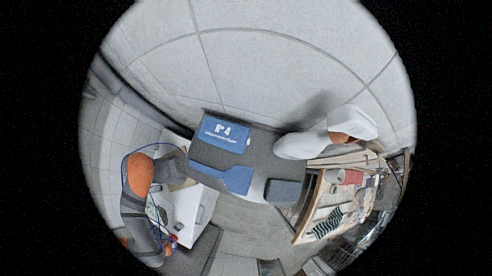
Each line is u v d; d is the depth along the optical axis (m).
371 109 0.072
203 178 0.275
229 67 0.135
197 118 0.494
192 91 0.235
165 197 0.506
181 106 0.387
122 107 0.282
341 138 0.088
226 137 0.289
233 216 1.149
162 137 0.676
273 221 1.108
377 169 0.195
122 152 0.311
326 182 0.531
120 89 0.194
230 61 0.123
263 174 0.283
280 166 0.291
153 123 0.653
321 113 0.160
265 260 0.687
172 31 0.065
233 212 1.176
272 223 1.094
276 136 0.322
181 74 0.170
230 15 0.054
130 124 0.390
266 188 0.254
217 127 0.298
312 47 0.066
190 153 0.300
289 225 0.604
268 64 0.112
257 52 0.099
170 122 0.789
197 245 0.461
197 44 0.096
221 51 0.107
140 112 0.476
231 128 0.298
